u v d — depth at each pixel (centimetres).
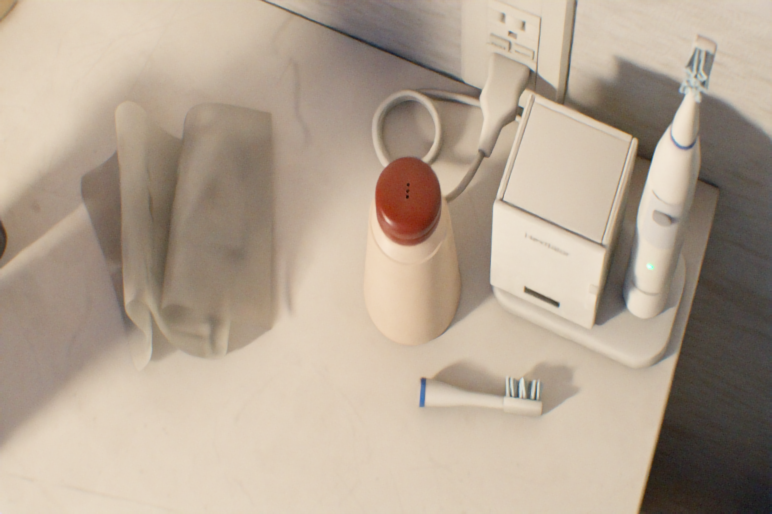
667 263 87.6
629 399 93.8
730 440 127.4
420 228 86.2
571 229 86.1
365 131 100.3
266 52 102.5
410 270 88.7
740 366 116.4
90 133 101.1
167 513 92.6
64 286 97.7
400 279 89.6
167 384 95.3
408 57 102.0
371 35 101.8
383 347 95.5
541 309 94.4
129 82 102.2
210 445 93.9
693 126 77.0
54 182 100.0
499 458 92.9
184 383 95.2
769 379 116.0
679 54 89.2
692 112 76.1
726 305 109.9
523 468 92.7
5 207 99.6
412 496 92.4
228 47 102.8
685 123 76.8
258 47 102.7
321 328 96.1
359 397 94.5
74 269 98.0
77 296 97.4
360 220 98.3
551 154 87.6
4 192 100.0
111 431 94.4
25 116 101.7
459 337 95.5
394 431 93.7
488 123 94.5
